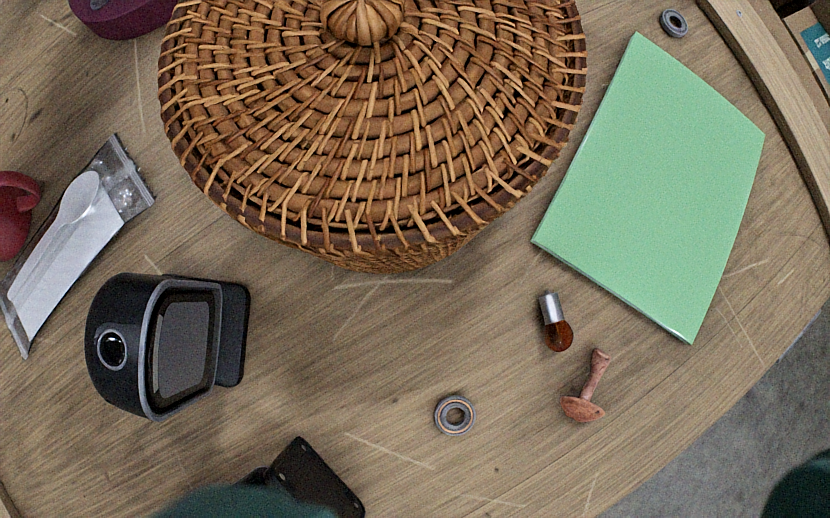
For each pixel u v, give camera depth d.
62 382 0.370
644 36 0.391
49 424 0.367
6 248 0.351
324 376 0.371
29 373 0.371
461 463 0.366
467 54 0.184
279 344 0.373
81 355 0.372
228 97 0.183
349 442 0.367
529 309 0.374
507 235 0.378
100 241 0.370
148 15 0.365
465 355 0.372
